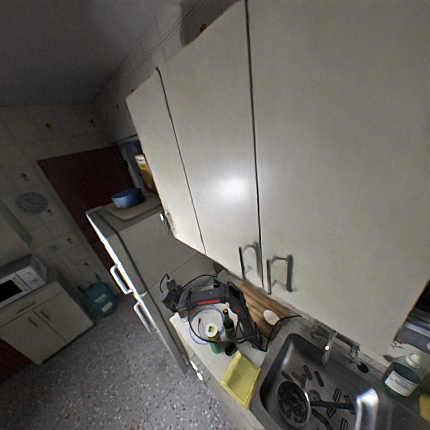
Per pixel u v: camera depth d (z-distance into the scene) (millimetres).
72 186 1848
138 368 1673
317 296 424
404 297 290
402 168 226
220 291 729
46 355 1816
